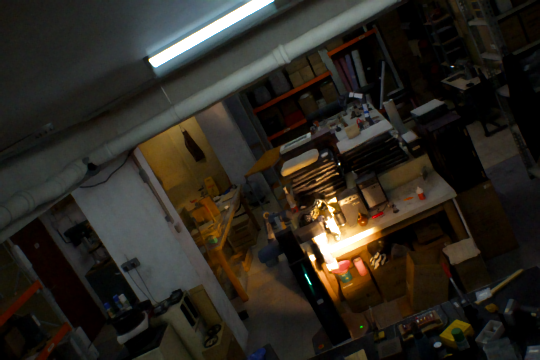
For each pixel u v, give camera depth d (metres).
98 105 3.052
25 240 6.969
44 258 7.164
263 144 10.049
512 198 5.137
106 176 4.564
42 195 2.745
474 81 6.896
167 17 1.176
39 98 1.358
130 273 4.824
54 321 6.773
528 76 4.549
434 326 2.616
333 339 3.899
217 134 9.570
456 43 8.234
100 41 1.019
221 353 4.484
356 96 6.964
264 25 4.157
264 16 3.025
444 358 2.304
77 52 1.002
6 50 0.703
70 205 8.354
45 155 3.283
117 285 7.820
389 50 9.942
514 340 2.281
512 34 4.436
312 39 2.974
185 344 4.626
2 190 2.754
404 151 4.907
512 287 2.609
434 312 2.668
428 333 2.608
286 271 6.233
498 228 4.308
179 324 4.571
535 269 2.647
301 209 4.948
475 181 4.266
